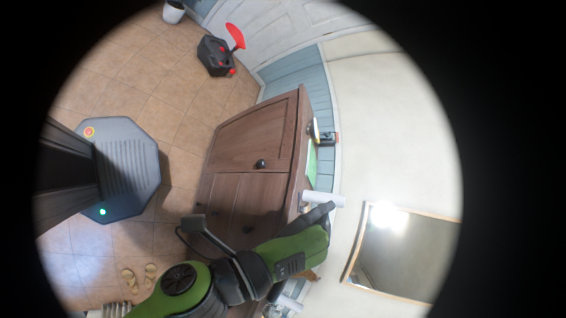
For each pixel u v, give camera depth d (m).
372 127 0.378
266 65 0.815
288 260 0.103
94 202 0.196
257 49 0.631
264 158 0.417
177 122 0.621
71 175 0.093
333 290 0.411
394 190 0.299
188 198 0.811
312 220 0.134
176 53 0.382
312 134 0.403
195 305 0.057
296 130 0.330
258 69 0.892
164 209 0.677
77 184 0.117
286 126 0.360
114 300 0.322
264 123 0.451
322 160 0.604
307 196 0.369
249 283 0.085
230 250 0.112
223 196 0.541
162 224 0.674
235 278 0.084
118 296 0.358
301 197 0.378
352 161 0.477
